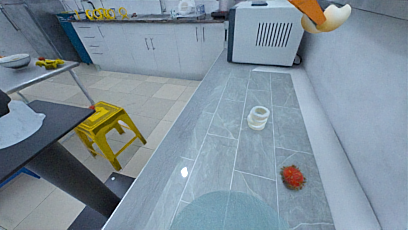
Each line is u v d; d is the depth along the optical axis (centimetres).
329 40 54.9
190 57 211.3
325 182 31.6
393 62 28.6
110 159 113.8
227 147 39.4
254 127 43.5
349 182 31.4
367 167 30.5
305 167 34.3
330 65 51.3
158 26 196.3
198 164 35.9
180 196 30.5
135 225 27.1
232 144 40.1
